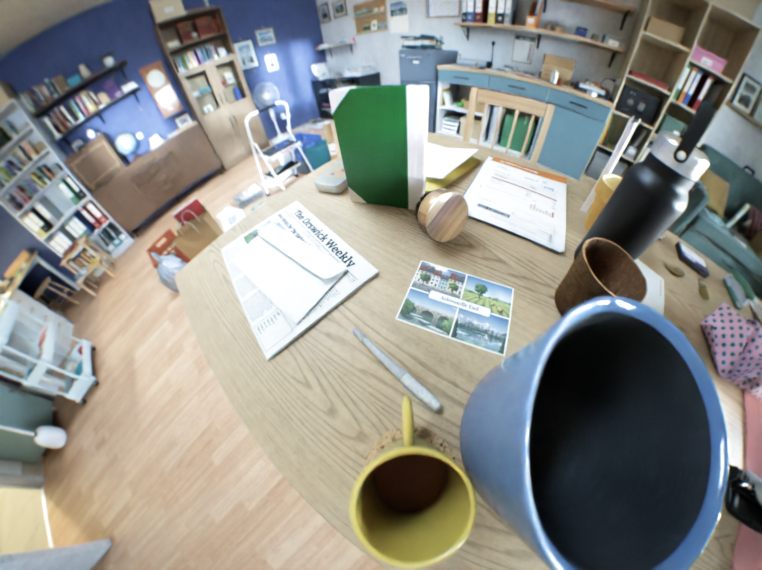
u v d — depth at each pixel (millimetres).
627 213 182
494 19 1273
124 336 1038
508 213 374
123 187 1469
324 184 452
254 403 215
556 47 1278
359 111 281
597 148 1560
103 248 1629
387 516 118
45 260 991
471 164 499
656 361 88
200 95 1733
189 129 1811
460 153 508
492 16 1260
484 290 289
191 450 663
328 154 1900
